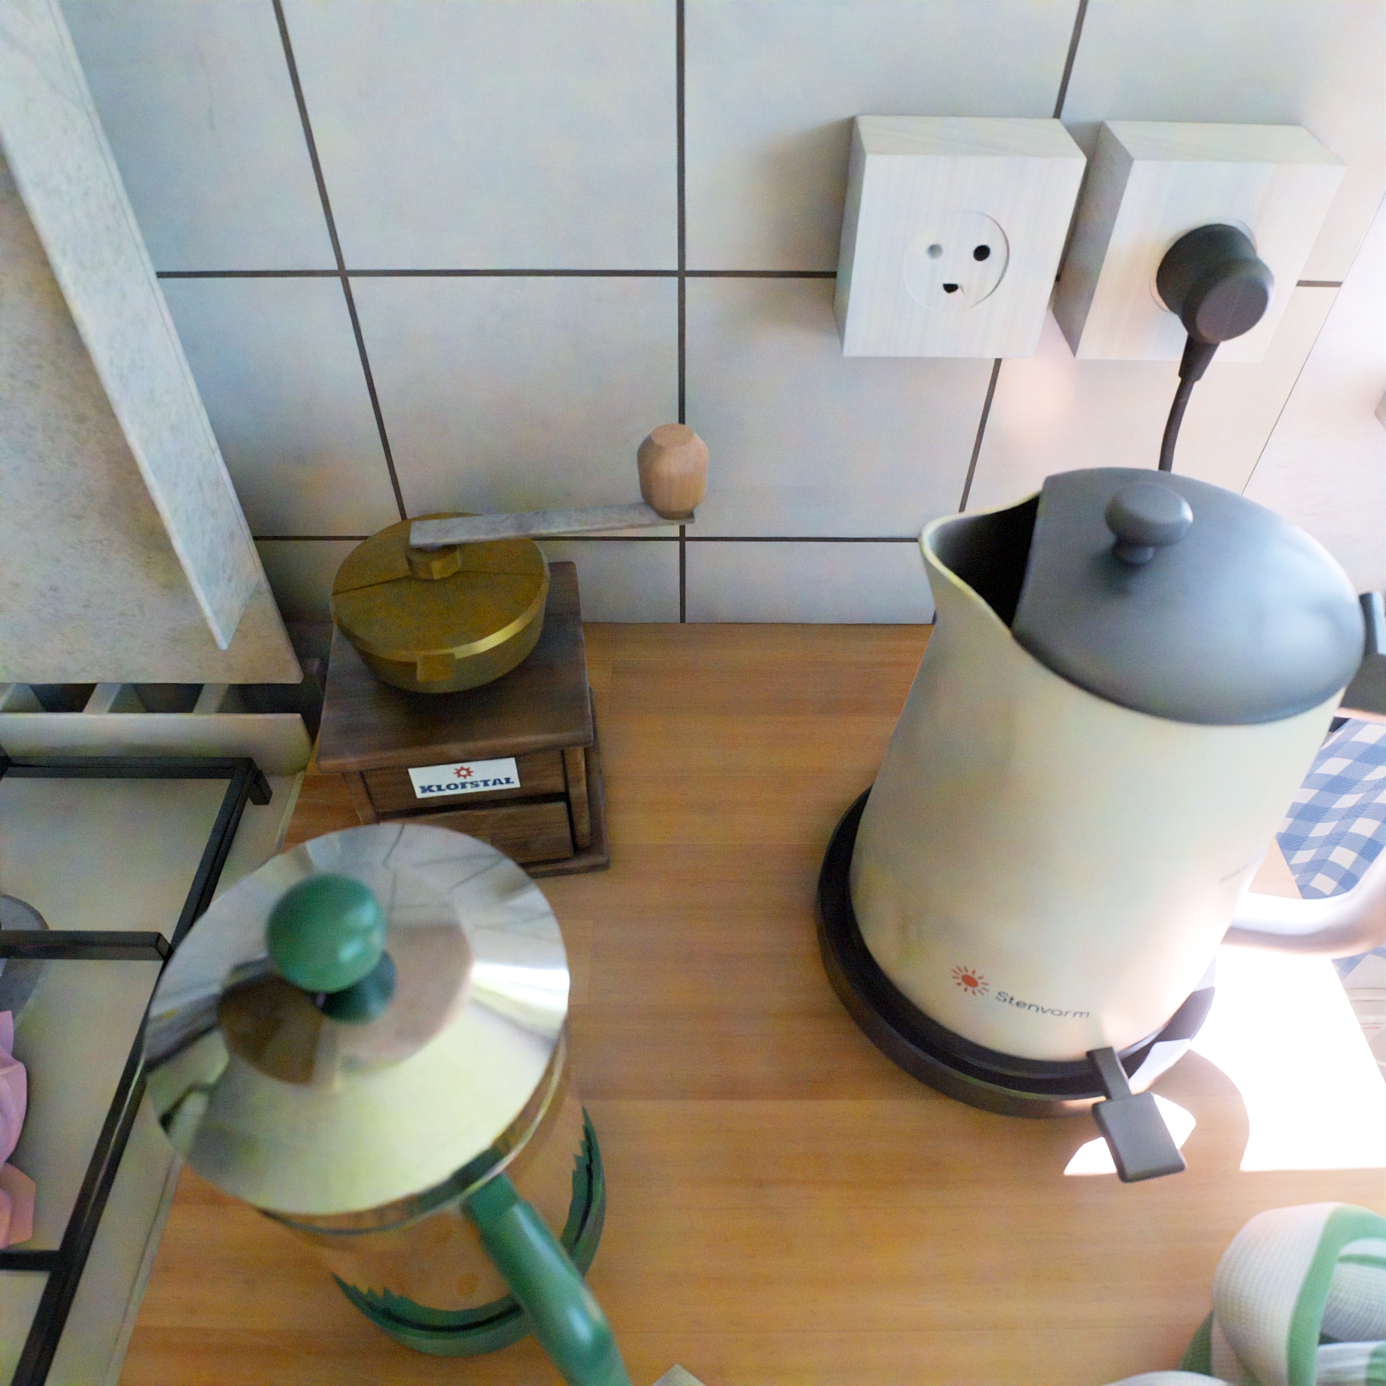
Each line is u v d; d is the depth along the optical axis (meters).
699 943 0.466
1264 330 0.423
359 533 0.555
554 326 0.466
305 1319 0.362
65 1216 0.415
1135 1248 0.380
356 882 0.232
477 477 0.528
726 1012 0.443
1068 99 0.395
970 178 0.378
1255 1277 0.319
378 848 0.274
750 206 0.426
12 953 0.451
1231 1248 0.331
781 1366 0.354
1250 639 0.286
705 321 0.465
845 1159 0.402
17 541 0.470
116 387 0.360
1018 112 0.399
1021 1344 0.359
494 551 0.422
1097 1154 0.403
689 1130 0.409
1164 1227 0.385
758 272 0.447
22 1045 0.464
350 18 0.373
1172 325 0.421
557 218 0.429
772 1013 0.443
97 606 0.499
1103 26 0.376
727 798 0.521
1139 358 0.432
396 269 0.445
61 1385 0.375
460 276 0.448
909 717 0.373
